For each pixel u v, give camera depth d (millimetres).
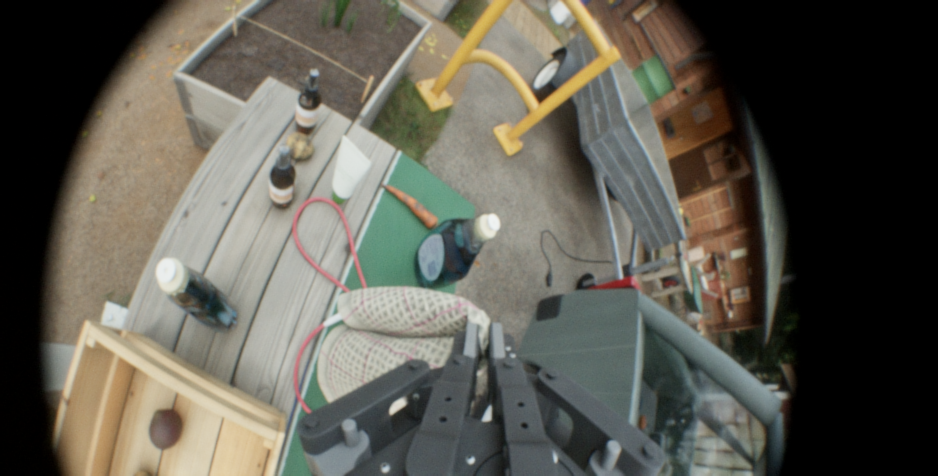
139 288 334
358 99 1016
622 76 2241
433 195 628
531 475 59
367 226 546
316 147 510
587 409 86
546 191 2144
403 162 598
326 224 508
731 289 5179
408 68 1616
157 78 852
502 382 104
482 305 1658
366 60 1054
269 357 440
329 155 522
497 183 1852
